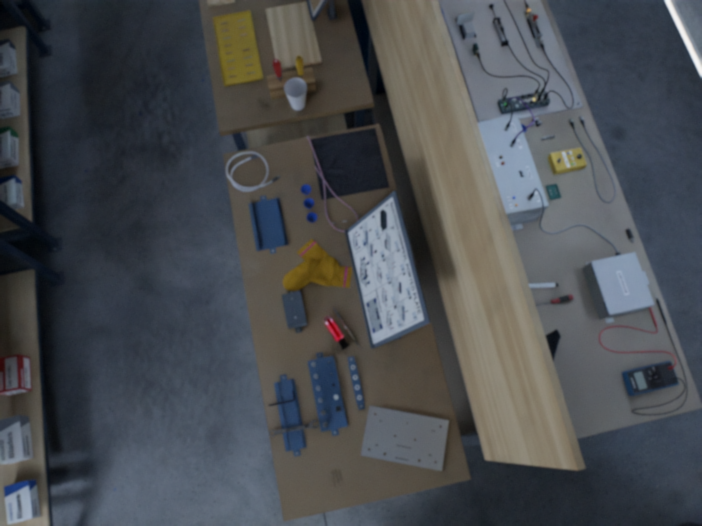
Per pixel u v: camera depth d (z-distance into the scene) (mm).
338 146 2358
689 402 2023
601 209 2247
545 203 2094
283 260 2215
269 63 2483
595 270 2080
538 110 2372
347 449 2006
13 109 3072
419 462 1981
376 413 2032
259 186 2293
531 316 1259
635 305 2039
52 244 3116
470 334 1835
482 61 2446
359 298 2168
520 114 2367
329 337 2125
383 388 2068
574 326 2109
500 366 1570
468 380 1995
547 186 2276
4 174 3022
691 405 2020
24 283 2840
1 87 3068
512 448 1612
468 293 1756
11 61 3171
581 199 2260
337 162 2336
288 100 2427
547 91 2399
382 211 1972
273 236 2242
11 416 2647
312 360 2093
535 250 2198
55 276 3054
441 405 2048
